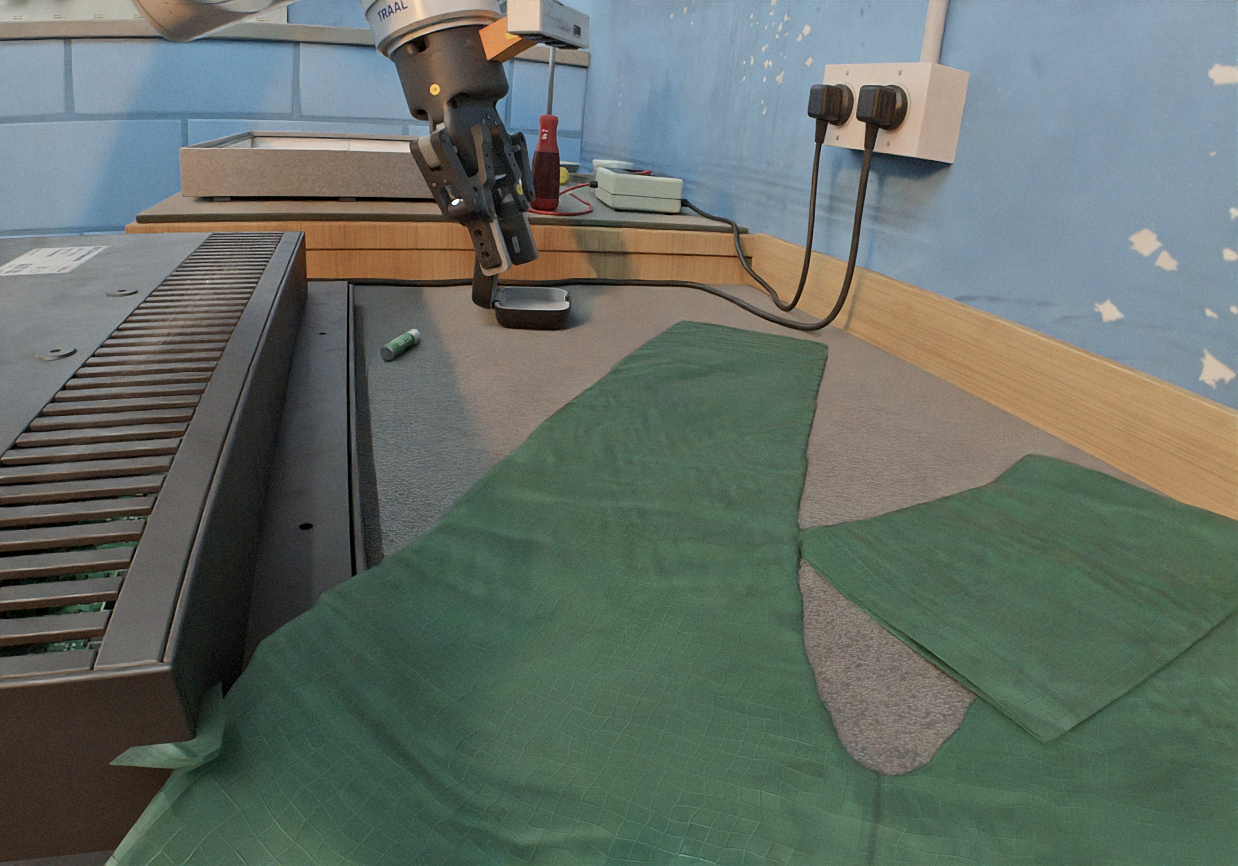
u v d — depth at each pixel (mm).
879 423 456
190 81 1100
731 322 652
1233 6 362
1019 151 518
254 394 237
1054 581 290
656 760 188
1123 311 455
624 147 1249
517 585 253
